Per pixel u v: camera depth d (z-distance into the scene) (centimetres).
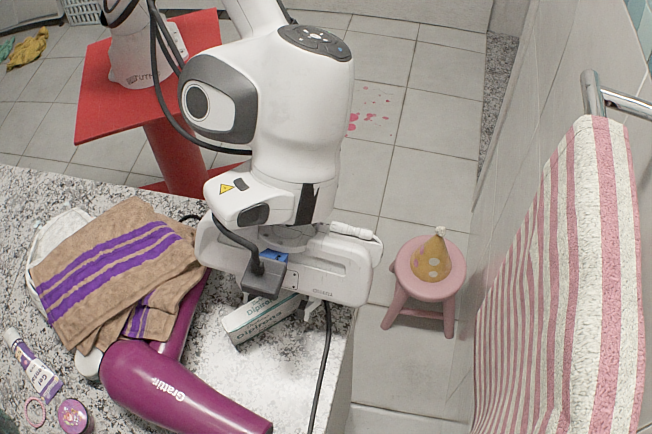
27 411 58.5
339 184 182.1
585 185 30.4
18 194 76.3
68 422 55.5
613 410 23.4
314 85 45.4
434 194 180.3
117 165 187.0
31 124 200.4
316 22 226.4
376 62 212.7
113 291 60.9
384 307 160.1
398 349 153.6
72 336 60.0
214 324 66.1
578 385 24.8
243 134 49.3
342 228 56.3
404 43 219.2
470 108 200.3
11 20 227.6
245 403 61.1
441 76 209.0
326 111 47.0
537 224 37.7
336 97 46.9
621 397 23.7
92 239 63.6
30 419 57.9
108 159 188.5
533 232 38.9
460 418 114.5
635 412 23.3
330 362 63.8
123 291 61.1
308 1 225.9
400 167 185.8
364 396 146.7
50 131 197.4
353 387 148.0
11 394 59.4
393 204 178.2
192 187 139.4
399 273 140.1
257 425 53.5
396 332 156.2
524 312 38.7
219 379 62.5
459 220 175.2
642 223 40.5
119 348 56.2
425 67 211.6
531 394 32.5
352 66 47.5
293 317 66.7
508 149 121.0
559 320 29.4
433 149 189.9
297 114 46.6
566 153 34.3
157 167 186.2
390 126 195.1
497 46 220.1
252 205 49.8
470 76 209.5
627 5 45.8
